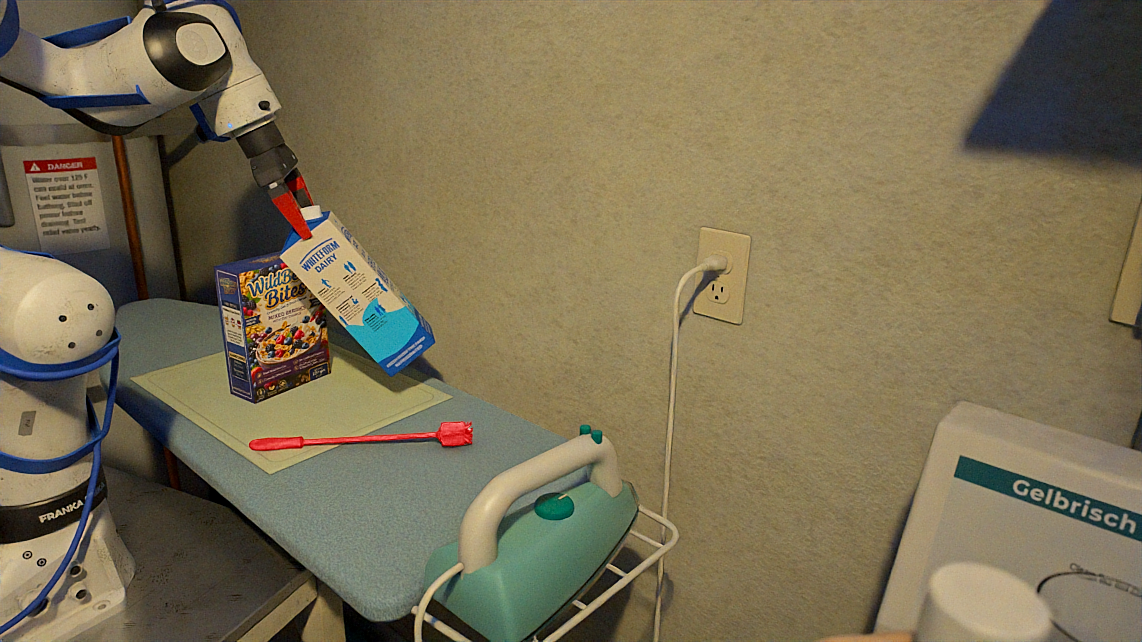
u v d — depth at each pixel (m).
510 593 0.655
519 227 1.147
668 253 0.971
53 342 0.648
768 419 0.928
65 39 0.818
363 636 1.783
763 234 0.874
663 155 0.942
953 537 0.598
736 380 0.946
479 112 1.147
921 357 0.784
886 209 0.773
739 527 0.996
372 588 0.715
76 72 0.810
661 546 0.823
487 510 0.660
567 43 1.003
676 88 0.907
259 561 0.872
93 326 0.675
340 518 0.821
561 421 1.184
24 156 1.475
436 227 1.284
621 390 1.083
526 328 1.189
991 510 0.584
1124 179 0.633
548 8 1.011
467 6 1.112
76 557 0.760
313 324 1.137
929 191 0.741
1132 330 0.654
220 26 0.876
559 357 1.154
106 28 0.821
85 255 1.586
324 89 1.418
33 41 0.768
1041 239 0.685
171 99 0.825
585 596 1.245
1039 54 0.653
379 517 0.825
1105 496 0.543
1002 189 0.697
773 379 0.910
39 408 0.702
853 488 0.871
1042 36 0.649
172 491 1.004
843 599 0.914
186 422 1.020
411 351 1.049
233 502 0.873
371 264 1.029
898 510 0.840
